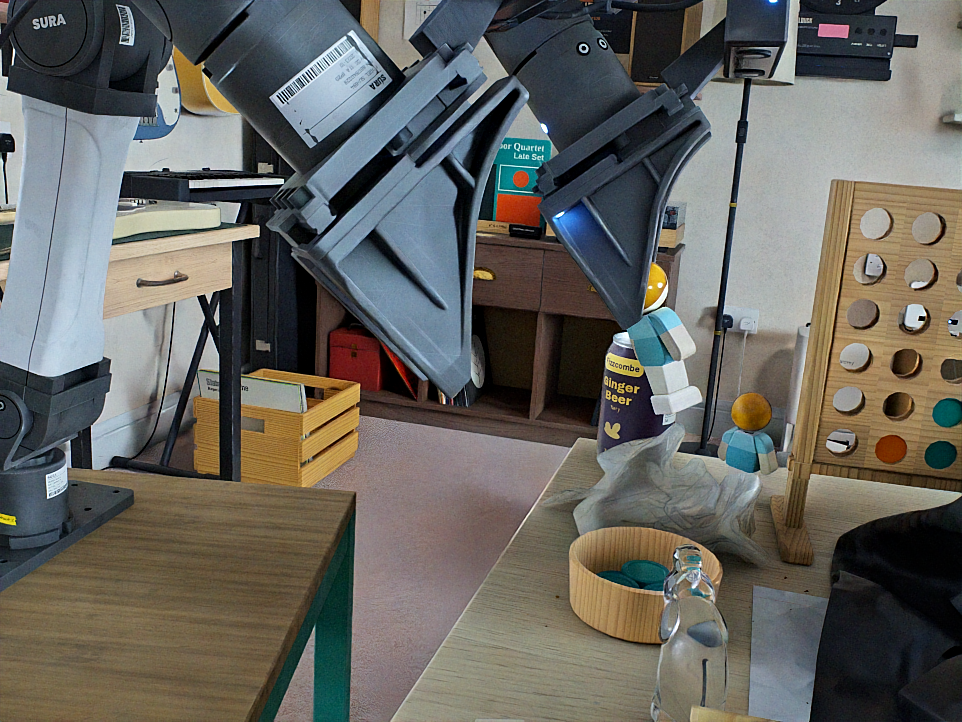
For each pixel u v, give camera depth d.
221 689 0.529
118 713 0.500
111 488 0.778
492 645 0.512
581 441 0.874
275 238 3.226
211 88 2.681
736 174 2.924
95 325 0.650
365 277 0.347
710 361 3.375
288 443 2.565
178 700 0.516
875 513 0.741
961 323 2.918
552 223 0.505
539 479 2.870
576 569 0.541
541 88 0.512
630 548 0.597
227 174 2.771
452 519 2.525
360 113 0.335
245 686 0.534
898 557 0.625
